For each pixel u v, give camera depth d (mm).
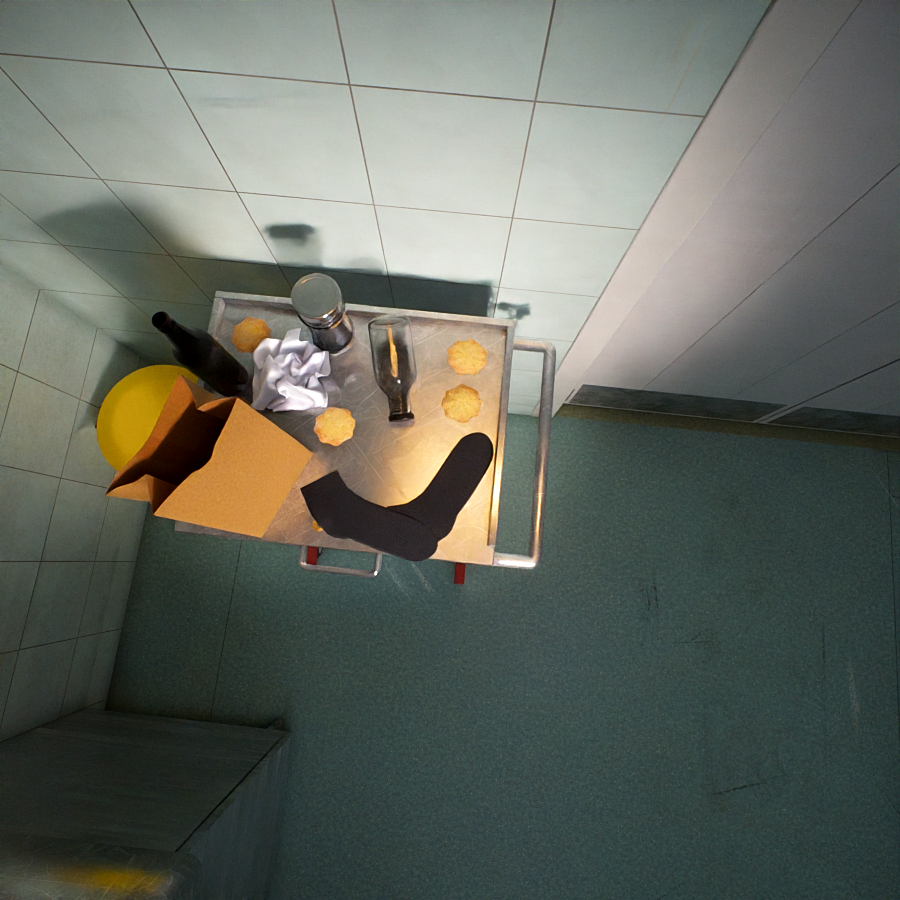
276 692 1596
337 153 685
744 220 799
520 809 1538
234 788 1117
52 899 716
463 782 1551
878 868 1510
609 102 570
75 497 1370
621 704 1590
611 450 1732
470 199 745
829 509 1696
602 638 1624
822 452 1731
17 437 1170
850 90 579
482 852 1517
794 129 635
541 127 611
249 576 1659
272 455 724
